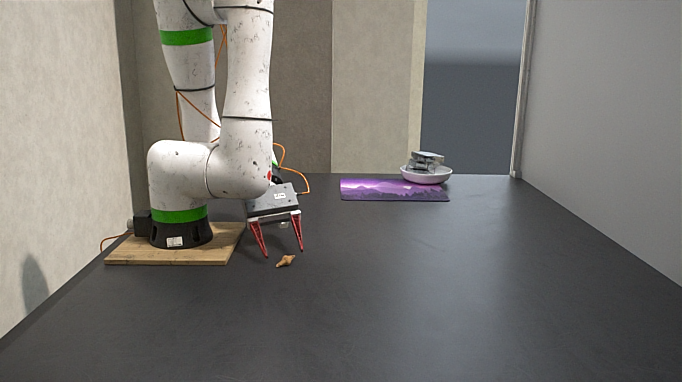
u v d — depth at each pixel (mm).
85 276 1147
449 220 1564
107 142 2099
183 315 980
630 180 1336
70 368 812
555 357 863
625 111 1363
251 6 1154
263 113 1197
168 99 2428
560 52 1761
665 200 1194
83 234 1911
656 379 808
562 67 1744
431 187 1933
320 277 1154
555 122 1795
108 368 814
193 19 1215
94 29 1976
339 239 1390
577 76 1635
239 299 1046
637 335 935
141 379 788
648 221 1258
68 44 1788
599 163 1494
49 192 1682
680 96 1146
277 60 2087
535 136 1972
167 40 1238
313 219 1553
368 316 987
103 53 2053
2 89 1441
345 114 2453
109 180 2122
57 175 1729
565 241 1402
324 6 2036
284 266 1210
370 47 2376
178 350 865
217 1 1173
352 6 2330
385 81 2415
